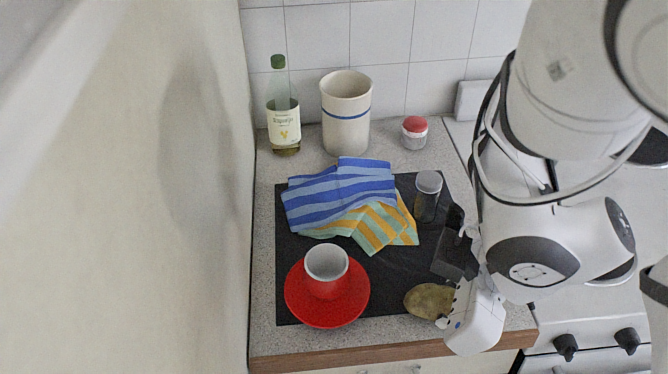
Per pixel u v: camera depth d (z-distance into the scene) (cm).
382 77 114.2
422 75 114.8
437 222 94.4
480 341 64.2
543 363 85.3
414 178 104.3
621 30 20.6
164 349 34.2
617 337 81.0
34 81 15.8
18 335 17.4
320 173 105.0
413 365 83.4
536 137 36.8
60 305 20.5
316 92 115.2
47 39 17.2
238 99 88.7
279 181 105.0
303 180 104.0
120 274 27.2
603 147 35.0
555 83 32.1
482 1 104.2
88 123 24.4
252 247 94.4
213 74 63.3
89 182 24.1
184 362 39.2
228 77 77.4
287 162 109.7
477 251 75.7
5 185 13.4
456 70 114.8
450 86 117.6
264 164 109.4
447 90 118.3
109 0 22.3
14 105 14.6
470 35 109.2
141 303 30.2
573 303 80.1
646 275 43.5
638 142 37.5
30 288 18.3
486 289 68.4
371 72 113.0
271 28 103.8
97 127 25.5
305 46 107.2
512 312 79.2
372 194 95.0
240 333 70.8
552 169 56.5
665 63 18.8
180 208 41.4
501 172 56.6
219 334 54.8
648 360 88.5
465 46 110.9
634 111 31.7
